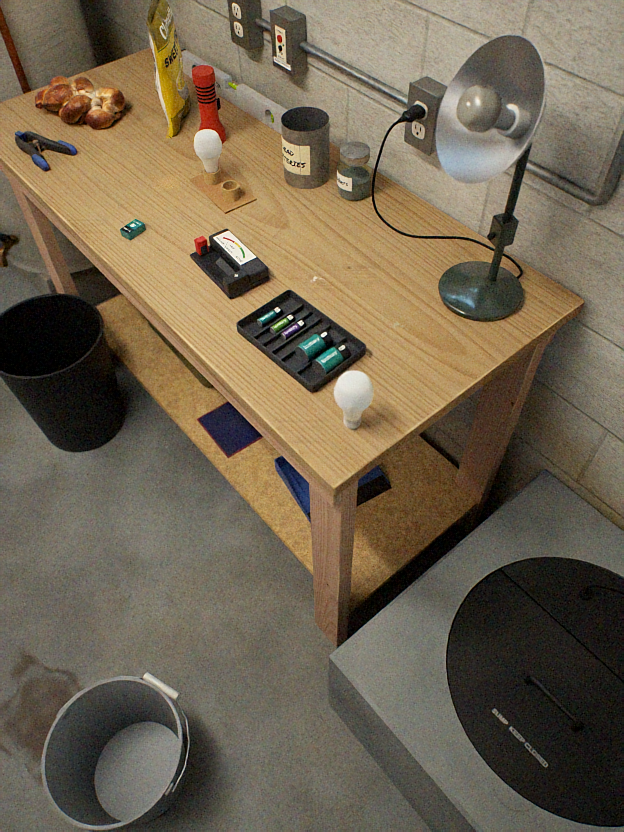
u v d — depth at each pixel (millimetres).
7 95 1814
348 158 1324
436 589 1405
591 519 1497
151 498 1991
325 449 1022
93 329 2010
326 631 1699
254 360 1135
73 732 1443
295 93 1571
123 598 1805
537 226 1222
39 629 1758
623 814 1159
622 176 1041
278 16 1404
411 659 1319
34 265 2288
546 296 1215
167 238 1338
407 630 1354
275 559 1864
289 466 1832
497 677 1300
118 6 2020
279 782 1531
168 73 1468
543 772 1200
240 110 1630
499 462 1628
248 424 1923
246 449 1873
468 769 1201
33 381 1774
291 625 1750
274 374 1116
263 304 1218
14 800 1521
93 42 2297
